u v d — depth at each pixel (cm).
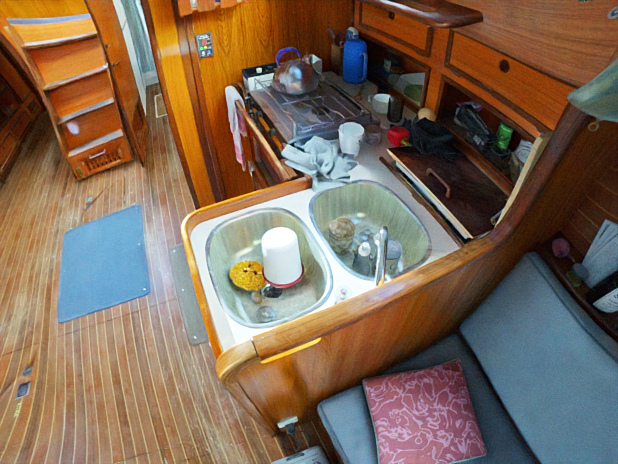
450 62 104.6
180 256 201.5
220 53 141.0
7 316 167.8
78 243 209.8
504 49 59.2
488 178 107.3
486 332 104.9
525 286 90.1
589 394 69.8
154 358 156.8
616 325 75.3
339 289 80.7
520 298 91.8
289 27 144.2
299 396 93.4
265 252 90.4
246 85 153.1
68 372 146.3
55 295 179.9
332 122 127.1
